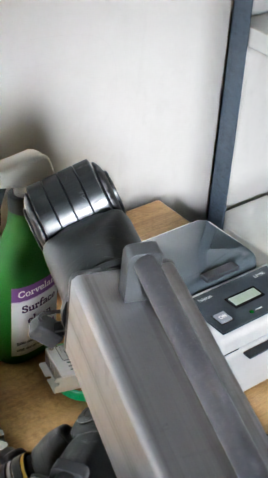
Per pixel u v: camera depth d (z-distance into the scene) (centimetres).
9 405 114.2
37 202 72.0
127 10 133.0
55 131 135.4
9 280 113.2
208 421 55.9
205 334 61.2
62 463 61.9
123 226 69.3
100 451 69.7
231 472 53.3
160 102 145.6
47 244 70.5
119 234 68.2
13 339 117.7
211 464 53.6
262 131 163.9
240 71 145.2
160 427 55.2
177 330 56.1
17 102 128.9
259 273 120.5
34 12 123.6
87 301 62.5
